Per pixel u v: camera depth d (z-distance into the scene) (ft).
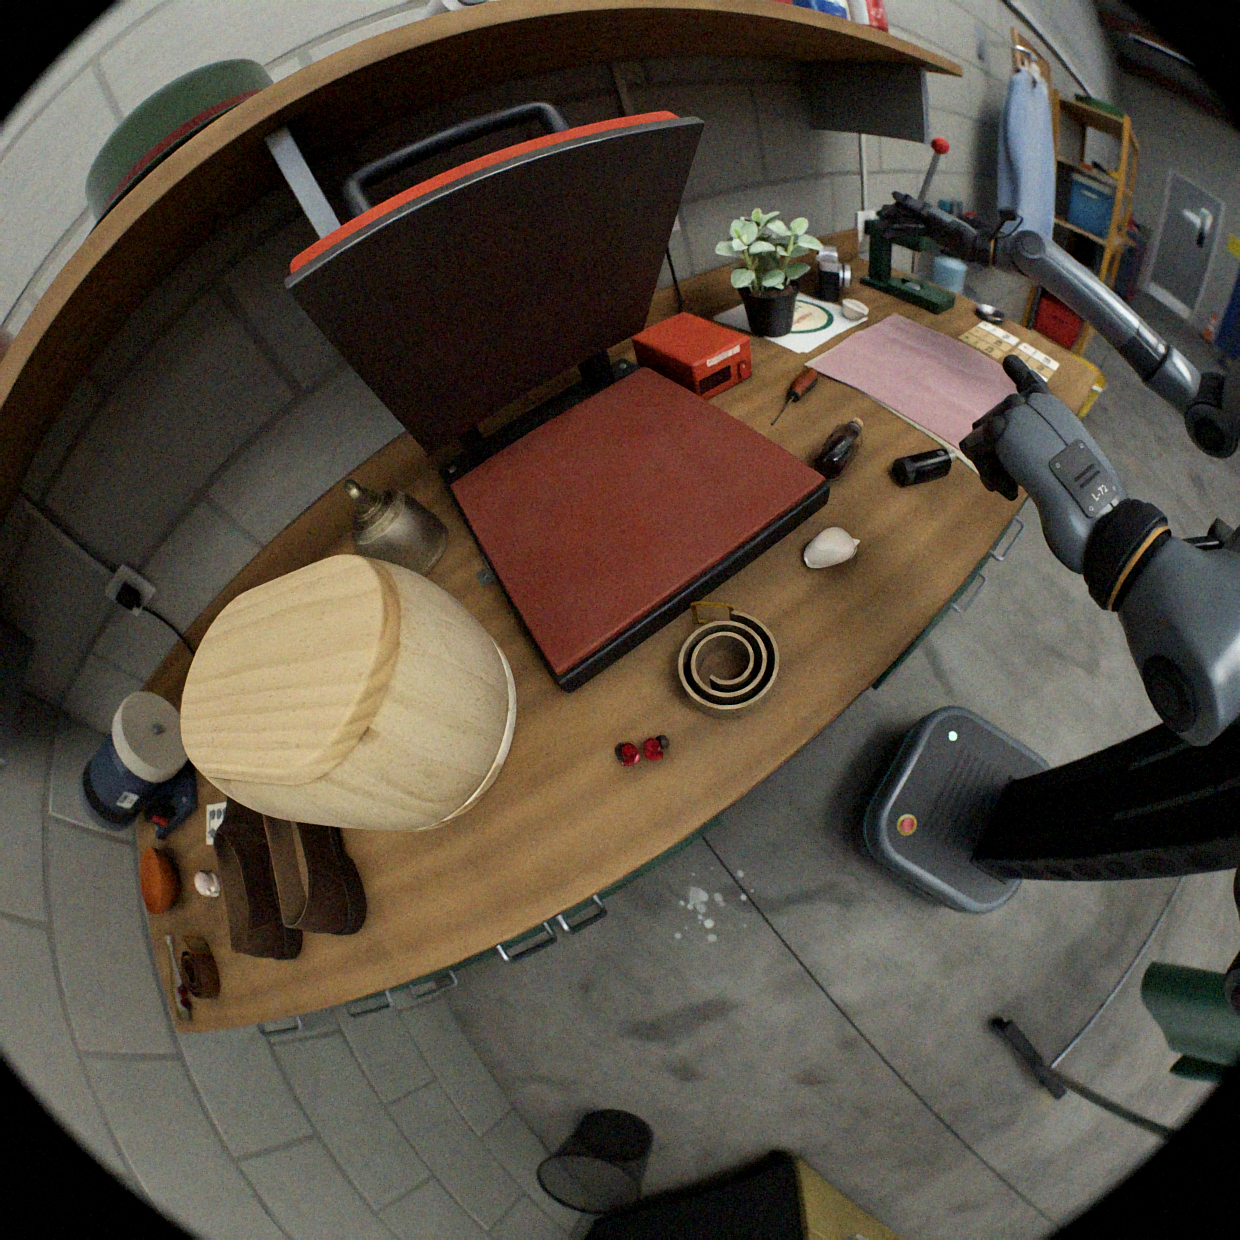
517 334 1.225
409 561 1.668
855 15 0.551
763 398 1.834
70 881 0.700
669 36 0.731
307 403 1.603
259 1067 0.951
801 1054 2.147
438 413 1.357
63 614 1.102
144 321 0.834
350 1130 0.978
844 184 2.078
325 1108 1.025
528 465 1.740
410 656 0.702
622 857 1.046
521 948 3.234
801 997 2.480
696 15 0.518
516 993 2.976
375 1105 1.336
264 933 0.887
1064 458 0.499
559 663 1.241
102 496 1.075
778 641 1.257
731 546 1.307
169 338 0.968
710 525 1.362
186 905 1.127
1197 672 0.225
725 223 2.030
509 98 1.055
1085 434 0.481
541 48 0.656
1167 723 0.298
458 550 1.786
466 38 0.422
